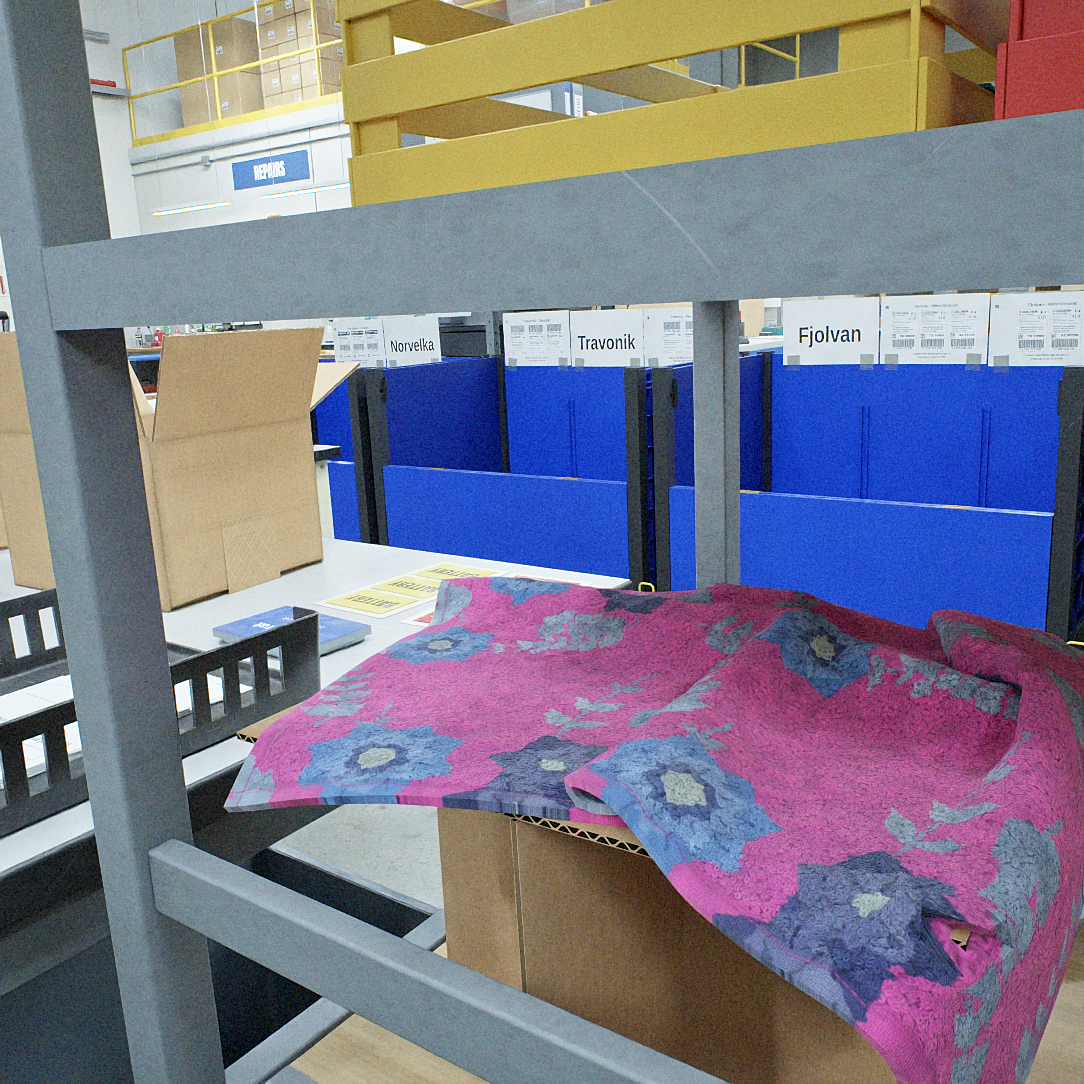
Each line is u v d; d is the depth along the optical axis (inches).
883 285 8.04
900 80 12.75
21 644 35.40
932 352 136.37
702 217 8.81
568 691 18.02
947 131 7.54
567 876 15.42
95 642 16.36
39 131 14.74
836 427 146.23
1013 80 12.03
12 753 21.82
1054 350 127.77
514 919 21.49
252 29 443.79
